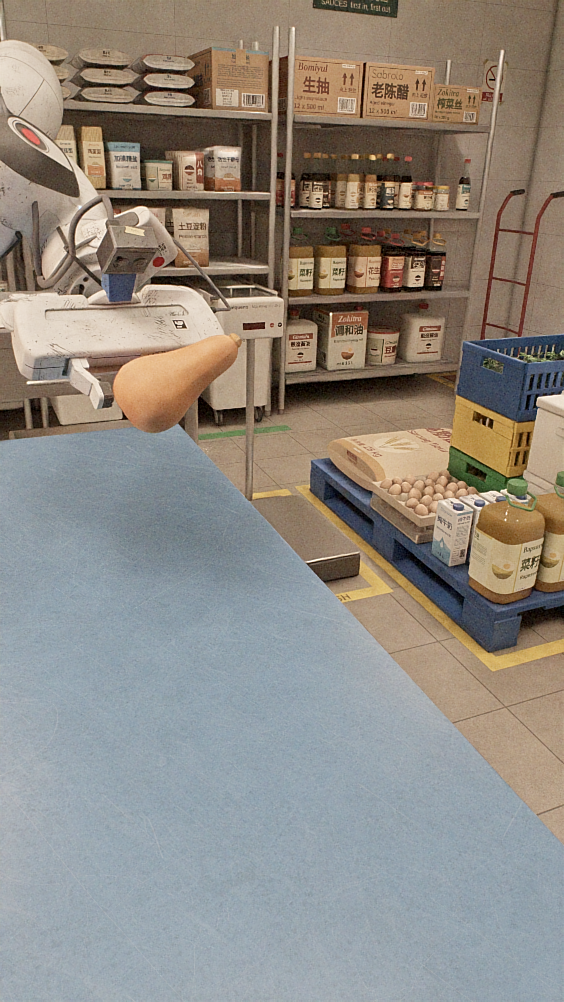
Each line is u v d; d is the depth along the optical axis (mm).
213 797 511
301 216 3577
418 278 4015
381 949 414
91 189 745
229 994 389
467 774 537
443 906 440
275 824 491
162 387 624
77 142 3203
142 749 551
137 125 3612
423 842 481
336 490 2923
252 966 403
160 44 3512
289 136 3406
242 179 3852
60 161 684
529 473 2278
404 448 2800
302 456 3405
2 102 675
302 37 3747
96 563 805
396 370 4150
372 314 4545
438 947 416
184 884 448
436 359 4341
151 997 387
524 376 2225
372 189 3703
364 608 2236
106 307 684
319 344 4116
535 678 1947
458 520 2139
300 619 716
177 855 467
